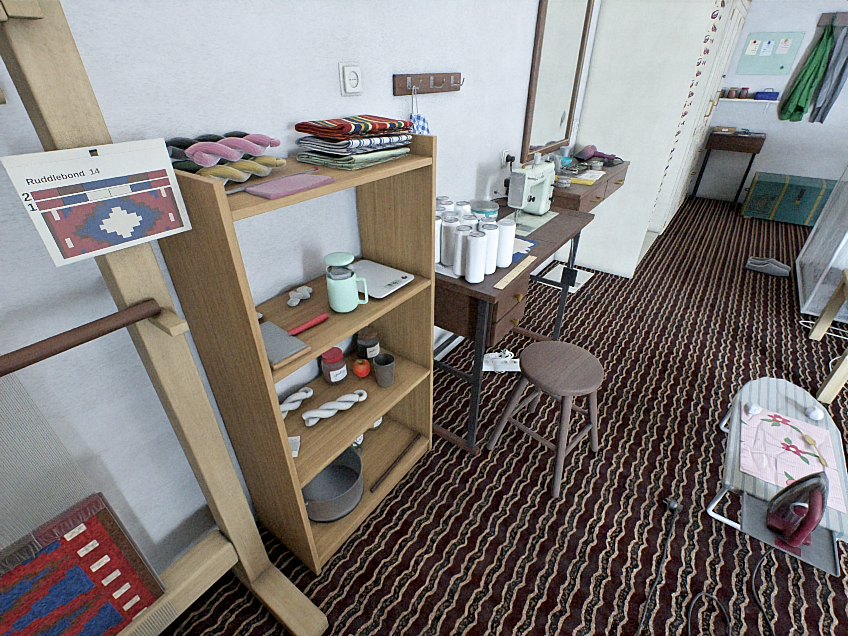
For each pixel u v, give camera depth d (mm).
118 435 951
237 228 1029
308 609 1149
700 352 2278
